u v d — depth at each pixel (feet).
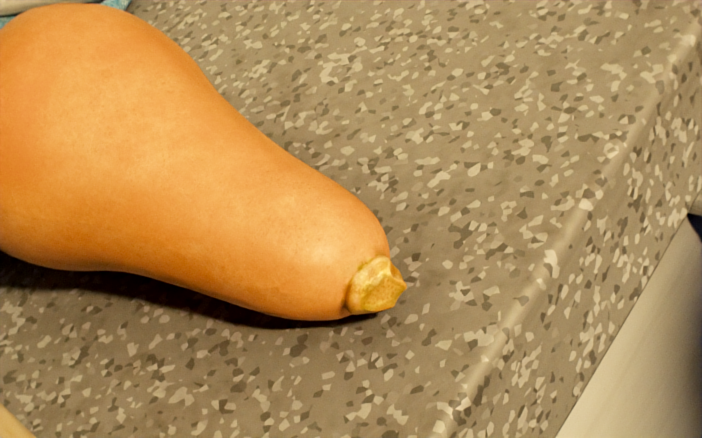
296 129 1.101
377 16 1.171
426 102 1.054
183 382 0.943
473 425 0.842
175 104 0.923
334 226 0.863
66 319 1.050
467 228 0.934
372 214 0.896
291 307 0.875
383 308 0.867
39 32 0.944
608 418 1.267
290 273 0.857
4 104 0.921
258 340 0.941
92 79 0.921
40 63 0.927
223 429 0.893
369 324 0.907
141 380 0.962
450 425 0.824
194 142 0.900
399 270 0.932
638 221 0.962
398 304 0.909
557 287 0.889
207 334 0.968
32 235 0.944
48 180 0.914
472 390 0.836
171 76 0.946
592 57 1.008
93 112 0.911
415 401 0.842
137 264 0.928
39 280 1.103
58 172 0.910
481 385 0.840
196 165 0.890
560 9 1.068
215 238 0.875
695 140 1.012
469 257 0.913
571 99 0.984
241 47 1.228
